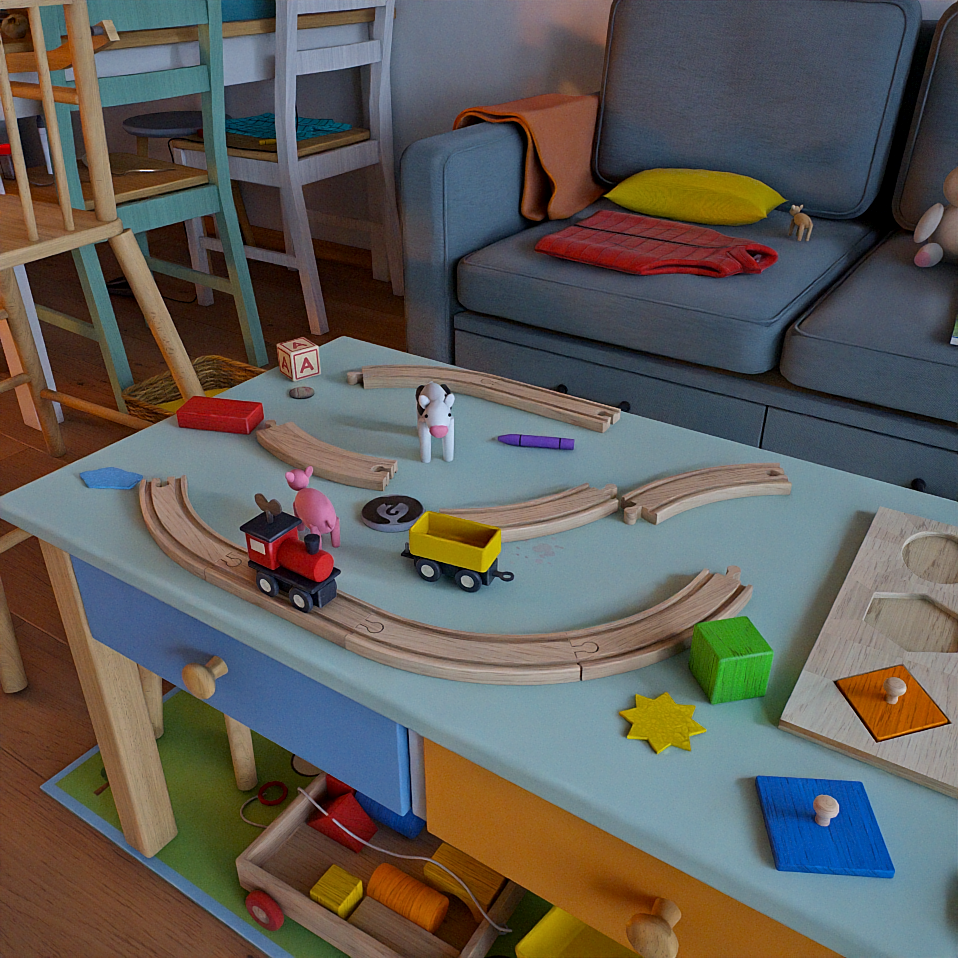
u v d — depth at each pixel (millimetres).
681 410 1593
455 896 998
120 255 1397
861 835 519
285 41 2133
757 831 529
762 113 1827
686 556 761
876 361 1353
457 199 1703
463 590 723
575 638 659
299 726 748
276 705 755
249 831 1107
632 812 540
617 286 1567
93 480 866
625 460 900
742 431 1544
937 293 1484
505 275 1659
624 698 620
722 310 1476
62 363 2331
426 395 885
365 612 681
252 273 2944
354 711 692
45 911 1027
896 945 470
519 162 1835
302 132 2513
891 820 535
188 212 2074
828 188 1811
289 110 2230
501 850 660
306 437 918
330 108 2808
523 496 843
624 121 1963
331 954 974
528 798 616
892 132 1784
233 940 995
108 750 998
